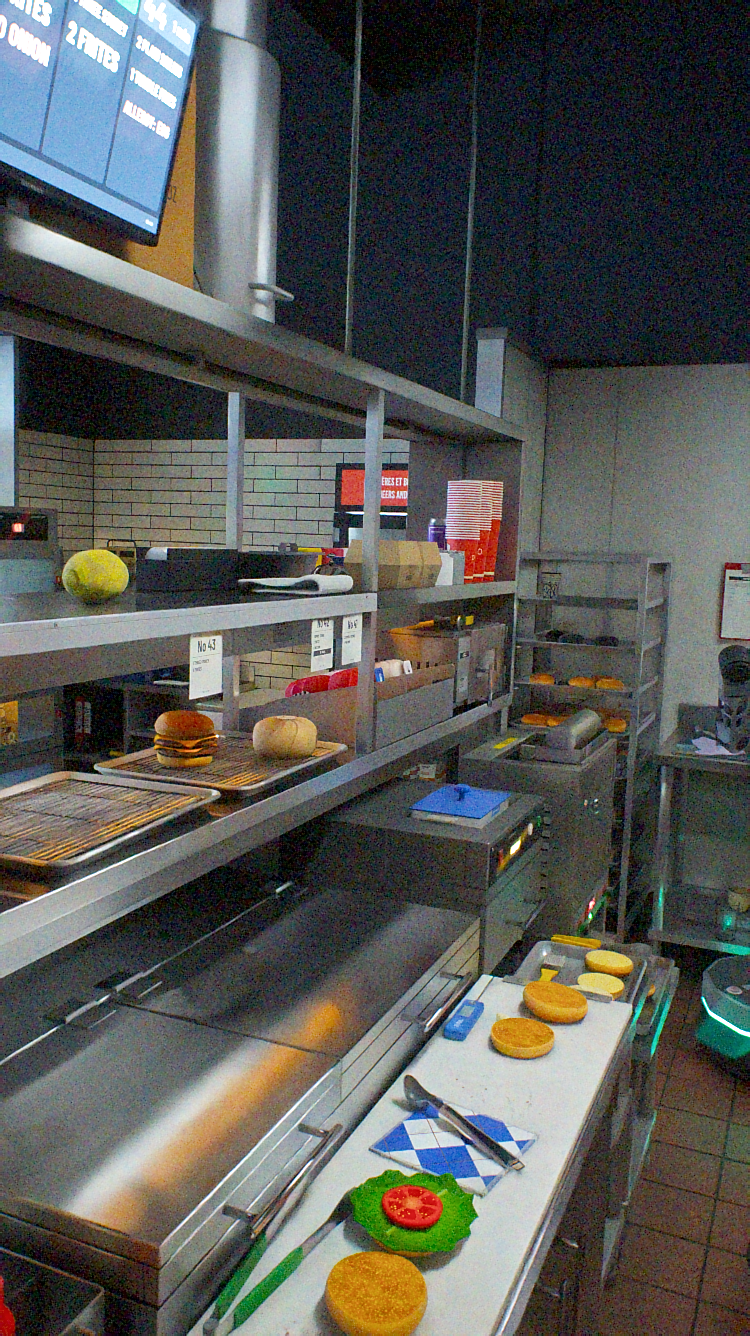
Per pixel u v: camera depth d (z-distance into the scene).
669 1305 2.310
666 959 2.764
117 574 1.393
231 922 1.696
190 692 1.399
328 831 2.077
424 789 2.350
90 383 5.520
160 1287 0.926
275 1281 1.014
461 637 2.489
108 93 1.127
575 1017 1.600
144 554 1.753
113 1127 1.102
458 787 2.170
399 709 2.143
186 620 1.363
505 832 2.047
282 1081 1.207
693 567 4.428
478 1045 1.529
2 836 1.328
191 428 5.335
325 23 4.269
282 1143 1.131
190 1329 0.980
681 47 4.260
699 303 4.322
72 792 1.629
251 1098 1.168
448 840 1.977
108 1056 1.250
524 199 4.566
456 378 4.761
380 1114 1.336
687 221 4.311
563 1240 1.302
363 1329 0.936
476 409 2.433
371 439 1.940
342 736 2.068
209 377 1.881
